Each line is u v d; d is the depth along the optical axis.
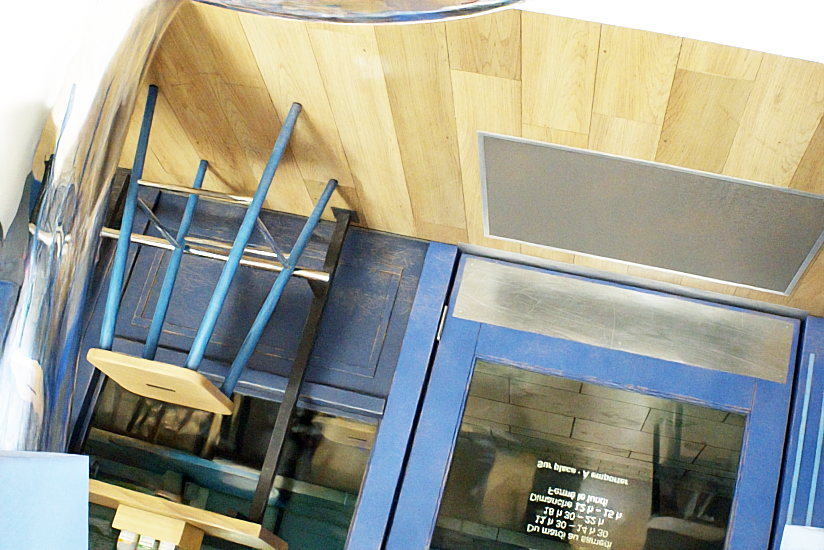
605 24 2.032
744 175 2.419
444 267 3.225
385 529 2.952
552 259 3.164
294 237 3.337
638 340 3.095
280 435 2.985
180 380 2.500
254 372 3.148
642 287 3.170
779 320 3.072
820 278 2.807
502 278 3.213
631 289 3.159
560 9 0.316
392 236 3.304
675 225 2.741
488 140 2.581
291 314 3.240
